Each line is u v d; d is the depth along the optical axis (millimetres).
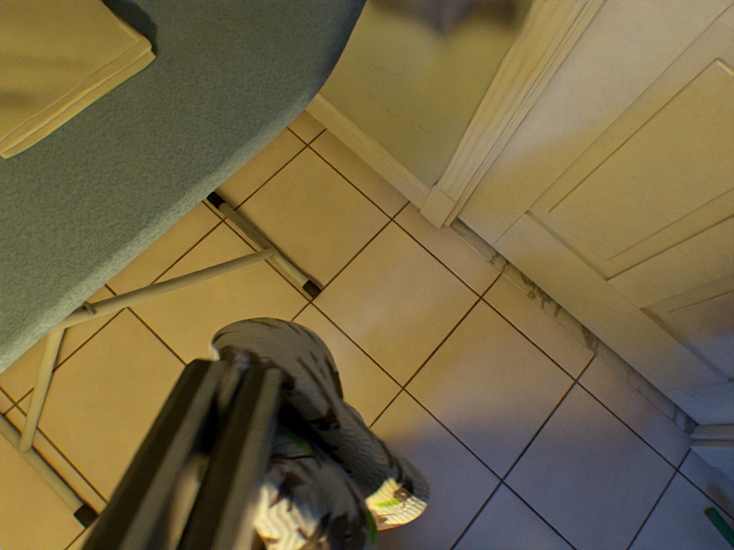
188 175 474
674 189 878
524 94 883
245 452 96
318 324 1331
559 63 807
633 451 1314
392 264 1399
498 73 884
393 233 1426
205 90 502
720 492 1305
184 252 1353
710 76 706
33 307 427
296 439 179
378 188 1462
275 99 506
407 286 1385
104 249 447
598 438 1315
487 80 940
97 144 474
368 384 1299
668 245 987
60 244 444
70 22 501
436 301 1380
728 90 702
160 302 1309
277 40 527
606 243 1097
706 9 645
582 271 1217
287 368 158
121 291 1307
